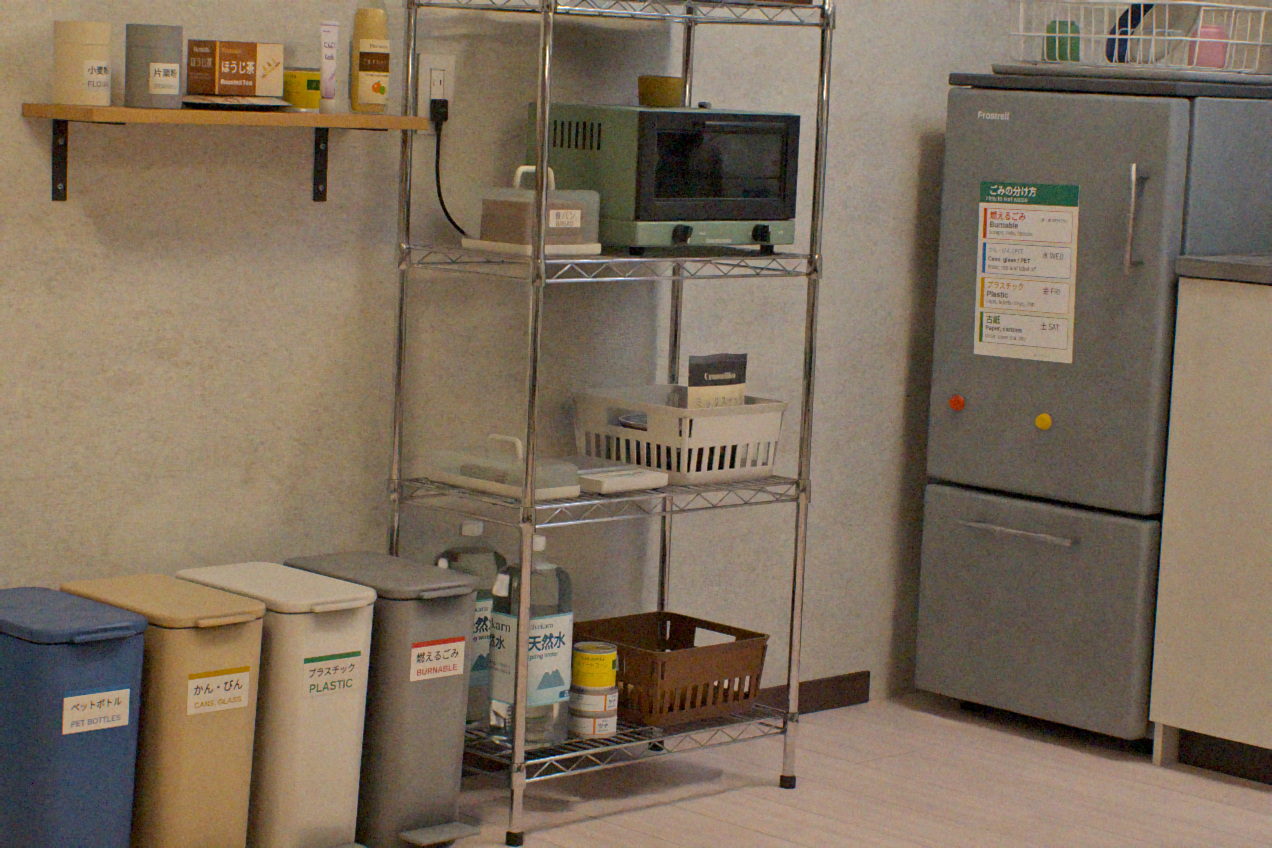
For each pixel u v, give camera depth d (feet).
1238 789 15.088
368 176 13.731
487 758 14.697
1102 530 15.548
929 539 16.435
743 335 15.704
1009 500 16.009
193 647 12.063
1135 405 15.346
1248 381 14.902
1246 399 14.916
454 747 13.202
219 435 13.297
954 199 16.166
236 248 13.237
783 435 16.031
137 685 11.901
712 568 15.753
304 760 12.583
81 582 12.617
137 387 12.944
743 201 14.065
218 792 12.275
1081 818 14.336
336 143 13.572
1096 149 15.439
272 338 13.444
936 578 16.413
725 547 15.807
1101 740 16.082
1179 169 15.160
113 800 11.894
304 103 13.065
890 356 16.596
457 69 14.041
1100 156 15.422
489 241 13.409
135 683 11.885
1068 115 15.561
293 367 13.552
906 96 16.419
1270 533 14.856
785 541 16.149
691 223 13.815
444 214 14.094
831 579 16.467
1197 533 15.183
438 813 13.195
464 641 13.142
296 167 13.423
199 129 13.012
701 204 13.842
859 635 16.702
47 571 12.725
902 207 16.512
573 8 13.002
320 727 12.619
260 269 13.347
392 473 13.841
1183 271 15.117
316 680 12.559
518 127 14.366
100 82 12.201
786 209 14.269
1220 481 15.060
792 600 14.561
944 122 16.684
